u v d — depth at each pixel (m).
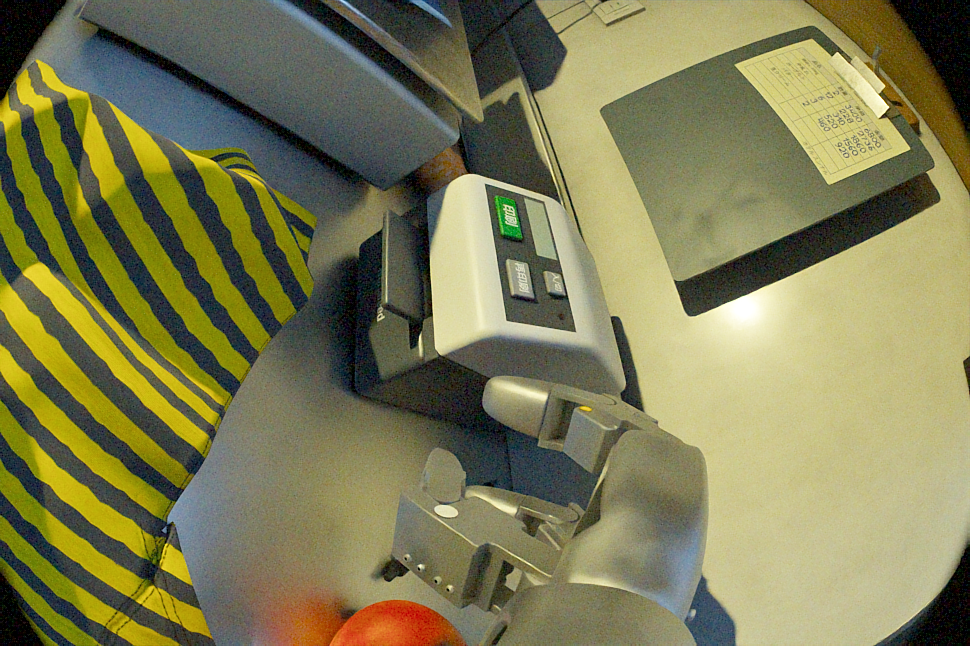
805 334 0.278
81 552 0.095
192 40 0.181
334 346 0.265
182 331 0.176
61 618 0.066
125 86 0.166
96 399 0.118
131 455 0.129
